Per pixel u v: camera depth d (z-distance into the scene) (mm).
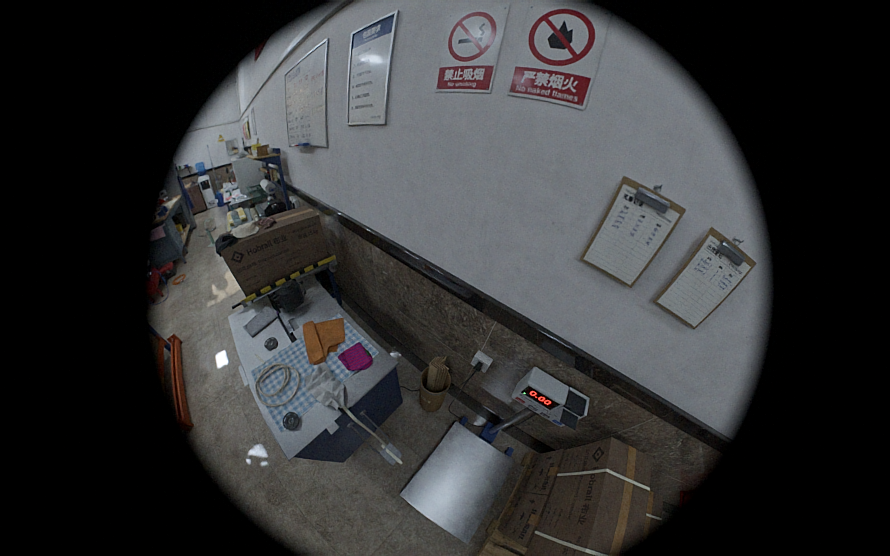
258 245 761
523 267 599
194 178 2486
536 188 463
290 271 994
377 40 415
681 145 223
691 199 256
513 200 515
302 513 575
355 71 531
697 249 275
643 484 405
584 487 495
